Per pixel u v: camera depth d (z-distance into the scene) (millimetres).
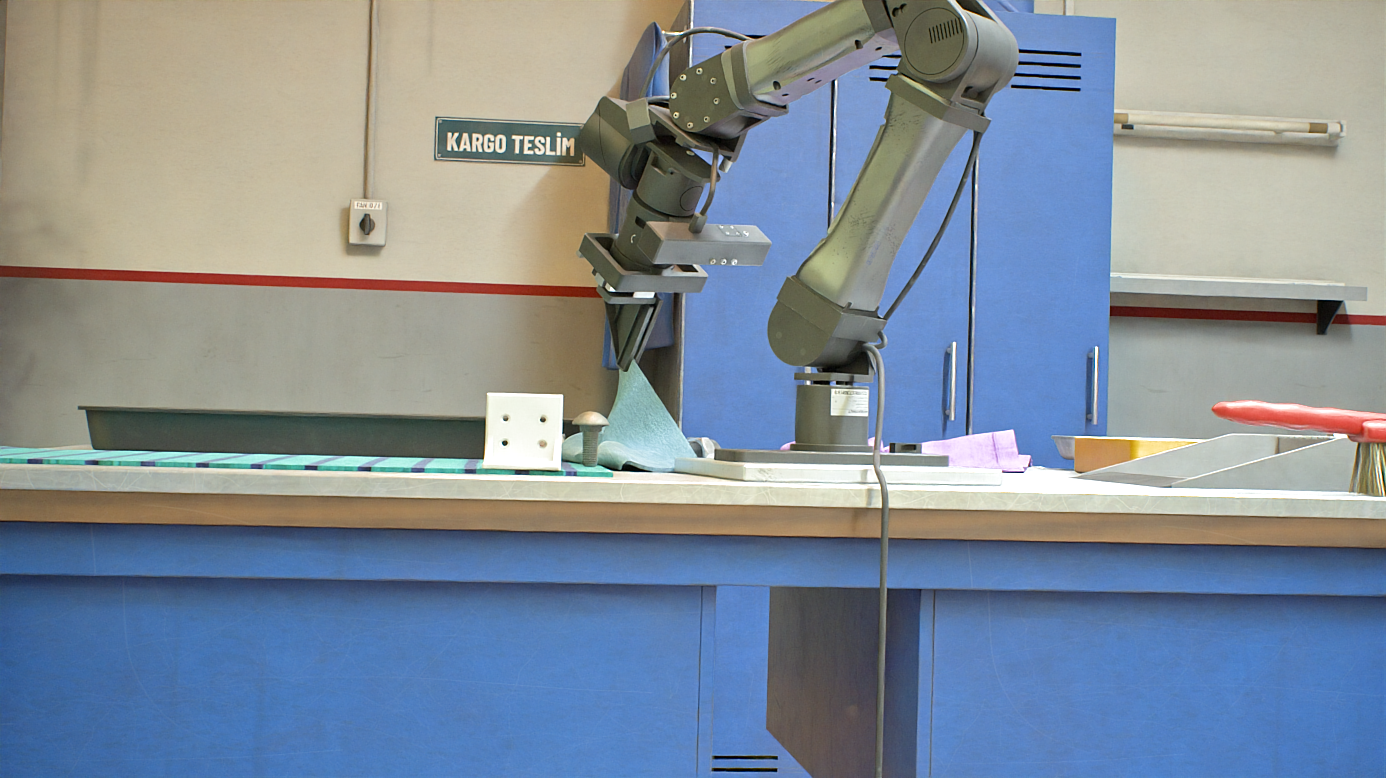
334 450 1803
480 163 4309
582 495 1427
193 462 1447
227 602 1421
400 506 1411
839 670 1792
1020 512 1472
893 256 1592
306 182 4258
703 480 1479
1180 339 4513
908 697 1516
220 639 1420
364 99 4278
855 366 1627
